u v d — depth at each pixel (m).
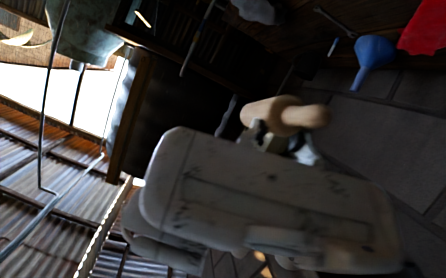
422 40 0.245
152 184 0.096
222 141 0.126
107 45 1.320
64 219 1.203
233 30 1.998
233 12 0.597
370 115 0.449
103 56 1.410
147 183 0.096
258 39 0.744
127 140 1.095
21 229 0.924
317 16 0.389
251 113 0.207
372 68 0.366
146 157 1.233
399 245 0.087
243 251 0.504
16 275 0.716
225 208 0.097
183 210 0.090
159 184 0.097
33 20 1.477
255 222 0.093
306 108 0.111
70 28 1.044
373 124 0.432
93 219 1.362
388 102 0.410
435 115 0.289
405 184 0.308
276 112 0.148
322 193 0.111
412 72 0.356
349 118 0.515
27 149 1.554
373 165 0.396
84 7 0.998
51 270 0.841
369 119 0.448
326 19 0.380
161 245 0.089
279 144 0.745
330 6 0.329
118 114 1.240
